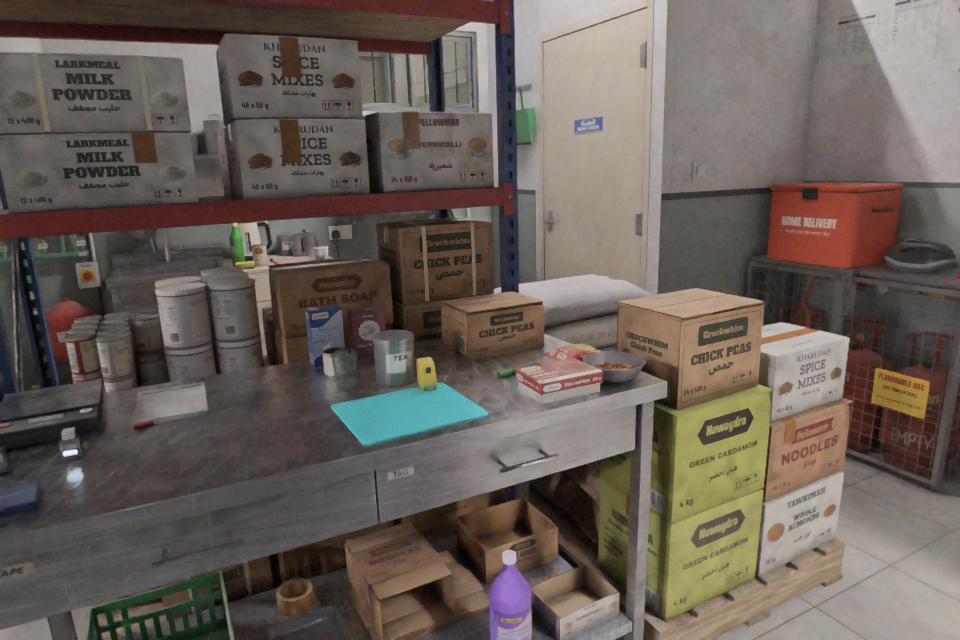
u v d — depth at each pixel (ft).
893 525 7.480
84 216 4.602
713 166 9.669
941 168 8.766
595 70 10.219
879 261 9.166
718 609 5.670
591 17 10.098
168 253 11.017
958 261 8.738
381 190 5.714
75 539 3.010
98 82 4.496
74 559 3.119
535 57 11.695
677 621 5.448
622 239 10.216
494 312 5.352
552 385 4.294
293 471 3.458
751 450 5.506
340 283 5.717
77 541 3.016
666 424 5.094
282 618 5.341
